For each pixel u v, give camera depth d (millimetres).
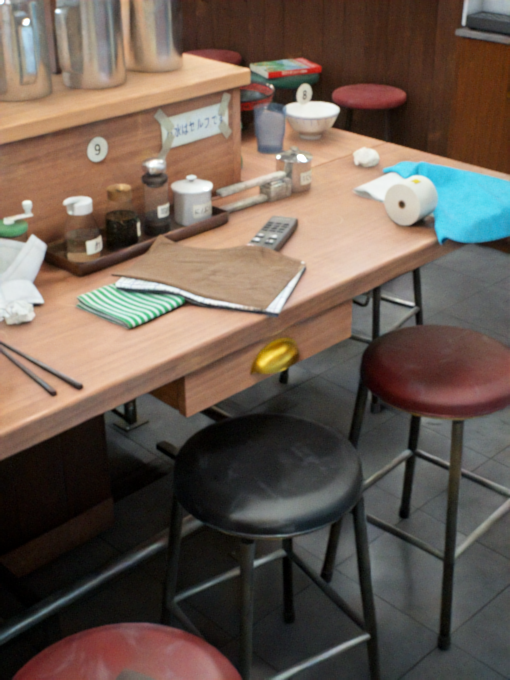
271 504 1542
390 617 2096
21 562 2195
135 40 1837
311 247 1723
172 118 1813
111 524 2356
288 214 1861
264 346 1533
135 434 2708
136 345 1415
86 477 2254
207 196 1786
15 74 1665
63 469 2197
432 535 2329
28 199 1657
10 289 1524
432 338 2009
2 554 2155
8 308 1456
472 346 1979
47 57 1698
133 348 1407
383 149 2207
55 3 1800
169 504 2437
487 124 3610
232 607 2124
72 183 1708
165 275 1600
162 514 2403
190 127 1846
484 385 1853
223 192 1838
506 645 2025
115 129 1734
